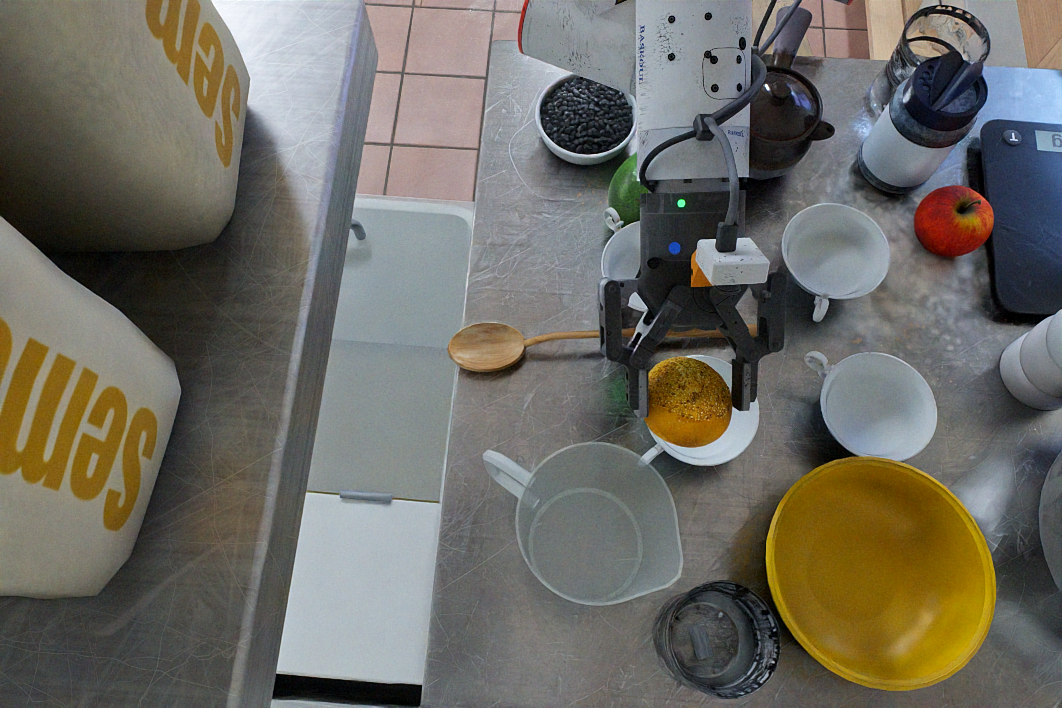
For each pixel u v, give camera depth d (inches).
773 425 29.44
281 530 9.22
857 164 33.22
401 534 36.51
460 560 27.83
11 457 6.23
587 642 26.90
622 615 27.19
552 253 31.87
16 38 6.43
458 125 75.15
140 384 8.01
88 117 7.34
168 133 8.06
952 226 29.79
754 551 27.90
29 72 6.77
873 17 69.38
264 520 8.84
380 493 36.98
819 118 30.04
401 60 77.74
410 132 74.88
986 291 31.24
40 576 7.06
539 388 29.96
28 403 6.38
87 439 7.21
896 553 27.63
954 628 25.68
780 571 27.20
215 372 9.41
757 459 29.01
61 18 6.41
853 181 32.95
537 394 29.88
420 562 36.09
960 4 61.40
